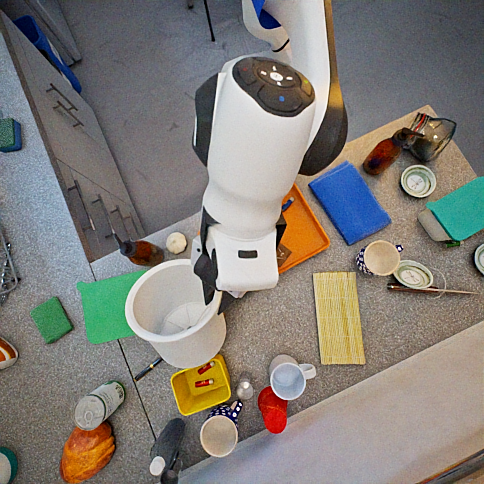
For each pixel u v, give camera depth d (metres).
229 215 0.262
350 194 0.763
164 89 1.890
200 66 1.906
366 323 0.728
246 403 0.709
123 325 0.606
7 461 0.688
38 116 0.901
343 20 1.916
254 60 0.210
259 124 0.196
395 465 0.433
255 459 0.617
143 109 1.873
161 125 1.848
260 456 0.619
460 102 1.784
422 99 1.799
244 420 0.703
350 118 1.799
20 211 0.819
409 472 0.410
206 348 0.486
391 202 0.776
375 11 1.917
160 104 1.873
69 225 0.805
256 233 0.276
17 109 0.874
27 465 0.708
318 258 0.760
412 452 0.442
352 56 1.869
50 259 0.792
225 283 0.261
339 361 0.705
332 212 0.762
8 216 0.818
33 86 1.061
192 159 1.800
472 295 0.728
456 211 0.674
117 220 1.262
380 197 0.780
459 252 0.747
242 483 0.560
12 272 0.790
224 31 1.943
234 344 0.734
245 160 0.214
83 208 0.996
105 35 1.979
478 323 0.716
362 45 1.879
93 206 1.085
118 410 0.720
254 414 0.704
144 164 1.809
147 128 1.849
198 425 0.706
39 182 0.831
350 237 0.741
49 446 0.713
